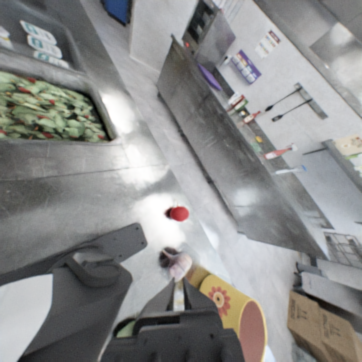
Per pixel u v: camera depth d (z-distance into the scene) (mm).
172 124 1881
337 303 1418
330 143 891
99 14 2117
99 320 72
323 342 1179
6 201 148
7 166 162
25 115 204
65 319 61
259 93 1286
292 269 2026
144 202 252
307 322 1338
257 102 1326
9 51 230
